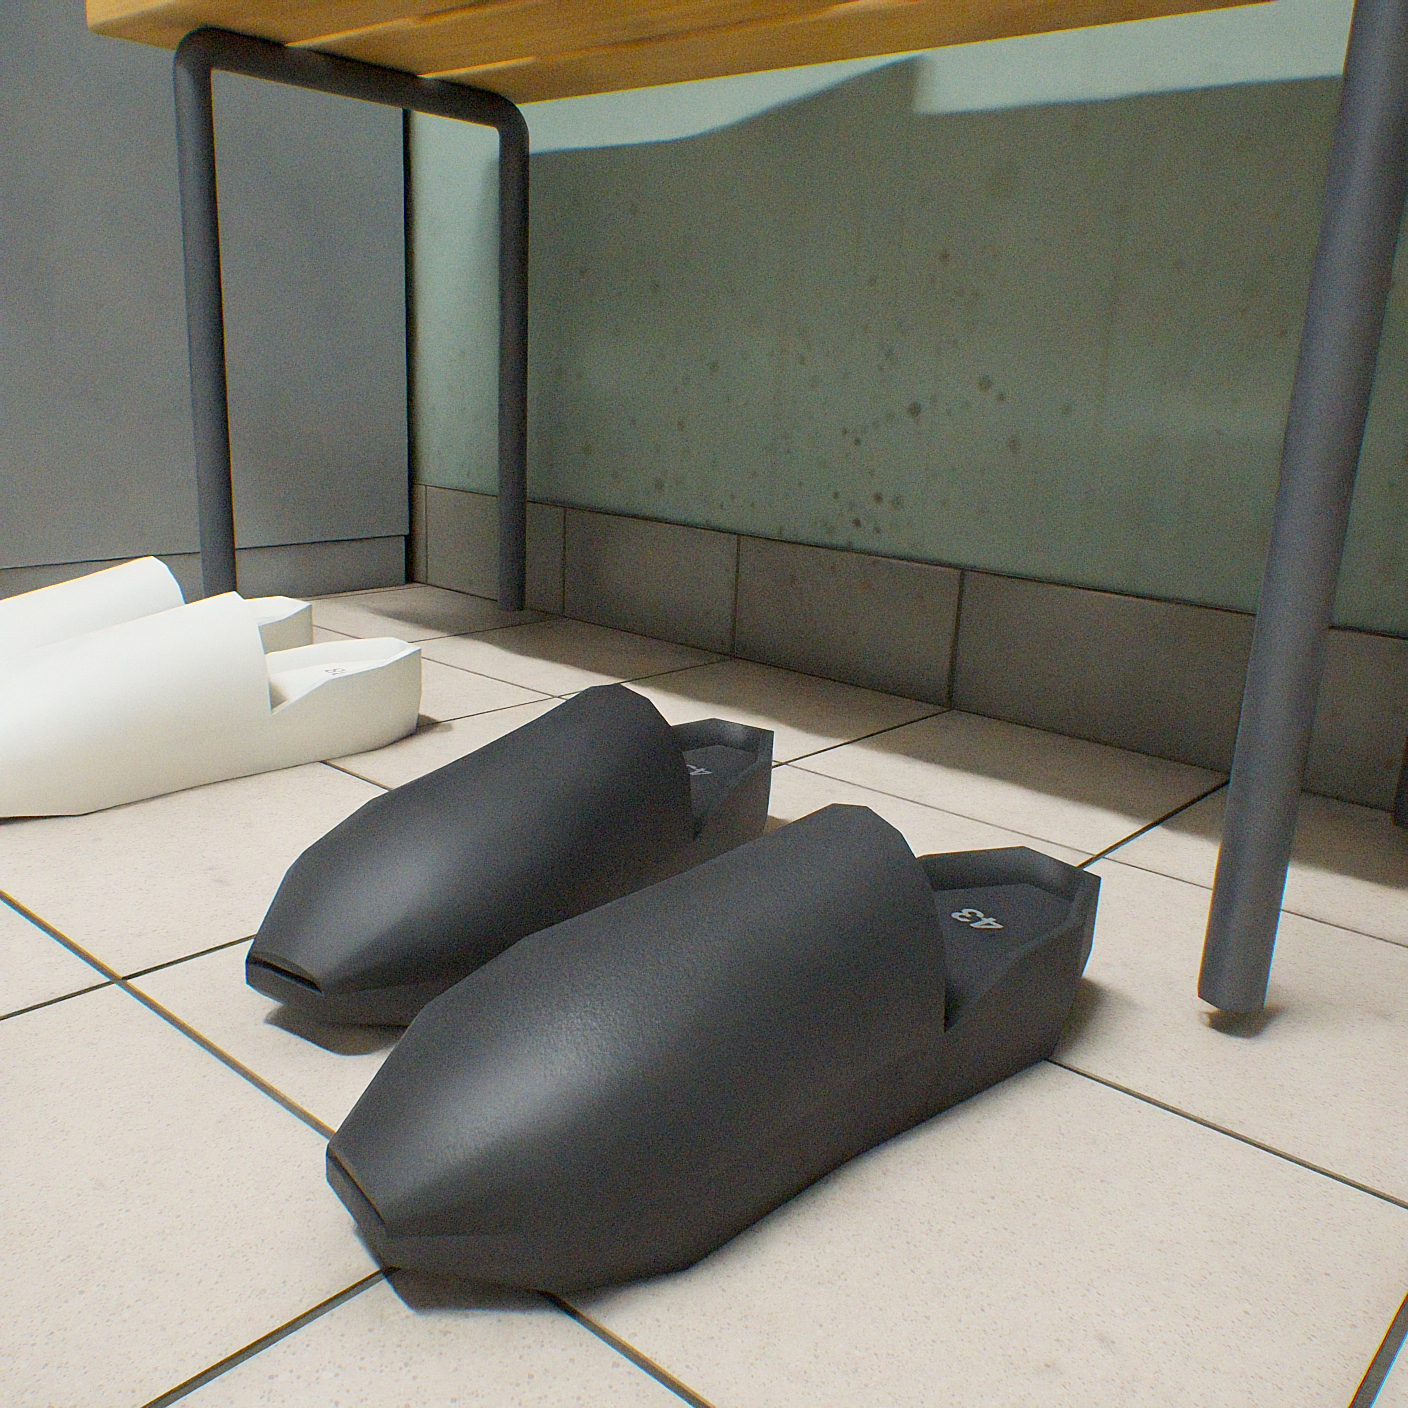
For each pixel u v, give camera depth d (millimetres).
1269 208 720
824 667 972
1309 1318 329
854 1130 380
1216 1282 341
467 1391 294
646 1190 319
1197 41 730
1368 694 723
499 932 443
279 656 773
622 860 499
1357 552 719
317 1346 305
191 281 849
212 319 857
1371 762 728
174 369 1059
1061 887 480
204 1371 298
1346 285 399
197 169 831
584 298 1080
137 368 1036
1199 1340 320
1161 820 704
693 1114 324
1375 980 520
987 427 856
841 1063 366
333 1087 412
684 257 1002
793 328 945
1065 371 814
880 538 926
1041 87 793
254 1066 422
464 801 469
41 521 1005
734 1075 334
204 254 846
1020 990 419
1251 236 728
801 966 360
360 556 1232
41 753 614
